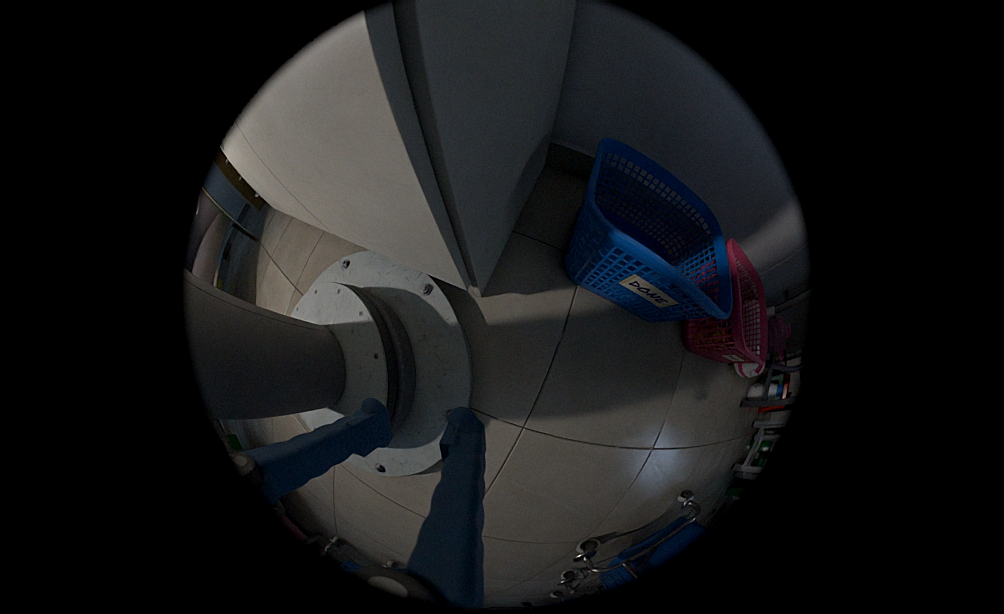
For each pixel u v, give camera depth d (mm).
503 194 258
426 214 142
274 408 90
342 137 70
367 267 390
